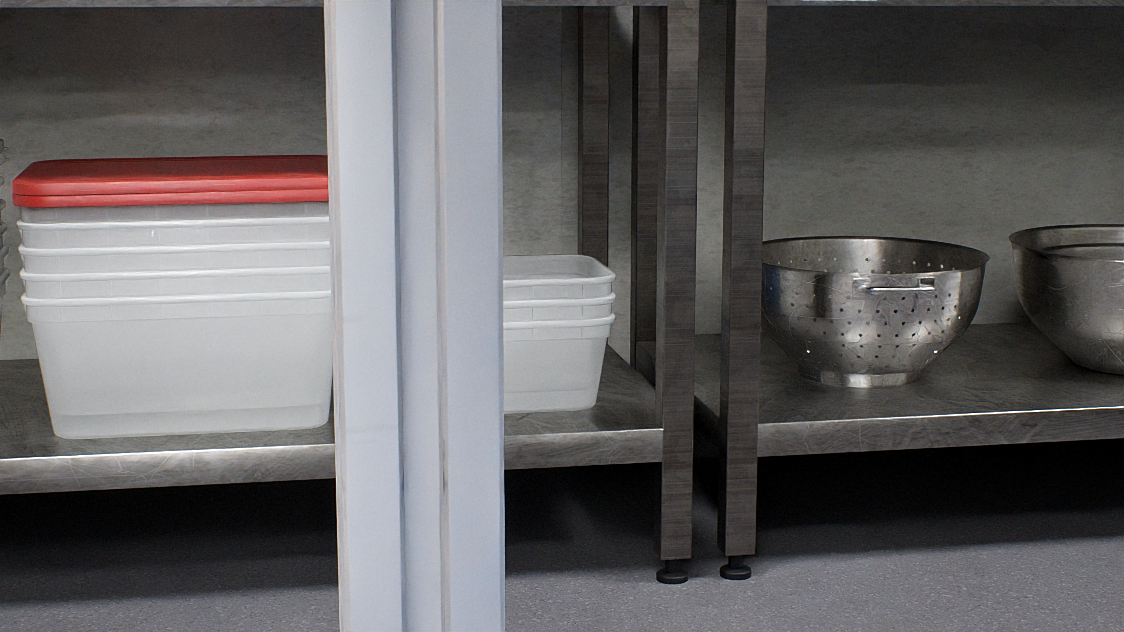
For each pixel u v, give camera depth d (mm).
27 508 2302
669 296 1948
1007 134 2573
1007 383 2200
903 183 2557
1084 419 2074
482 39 475
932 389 2167
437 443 505
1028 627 1879
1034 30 2550
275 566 2075
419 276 495
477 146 480
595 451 1967
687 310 1955
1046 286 2222
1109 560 2097
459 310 488
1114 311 2157
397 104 475
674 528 2001
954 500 2343
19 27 2287
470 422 494
